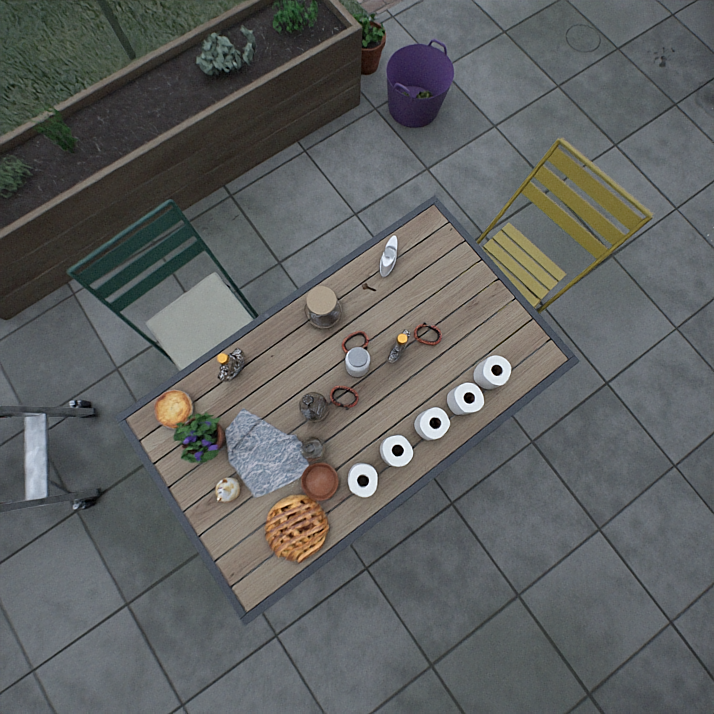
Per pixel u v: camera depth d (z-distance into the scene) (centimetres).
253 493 139.1
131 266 153.1
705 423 214.7
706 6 273.2
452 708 188.8
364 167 248.2
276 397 146.8
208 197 245.1
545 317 227.8
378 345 150.3
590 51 265.1
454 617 196.9
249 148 233.3
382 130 253.7
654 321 226.7
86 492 199.1
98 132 203.0
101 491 210.5
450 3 274.3
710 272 232.4
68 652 195.1
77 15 274.8
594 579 199.7
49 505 209.4
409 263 156.8
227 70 203.4
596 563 201.3
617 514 206.0
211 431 132.5
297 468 141.4
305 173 247.8
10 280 209.0
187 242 239.1
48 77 263.7
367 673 192.2
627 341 224.4
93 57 267.7
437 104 237.2
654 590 198.2
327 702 189.8
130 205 216.1
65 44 268.9
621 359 222.3
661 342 224.1
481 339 150.4
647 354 222.8
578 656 192.6
